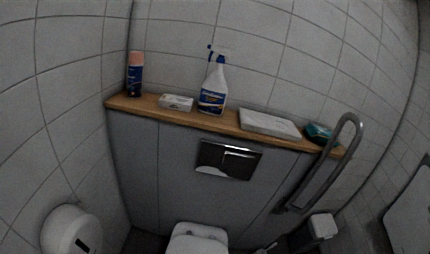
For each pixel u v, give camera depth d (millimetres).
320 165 575
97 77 530
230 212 857
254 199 778
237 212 851
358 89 585
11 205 166
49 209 325
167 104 640
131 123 651
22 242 159
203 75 700
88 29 388
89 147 567
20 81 200
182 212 917
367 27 412
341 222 971
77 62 398
